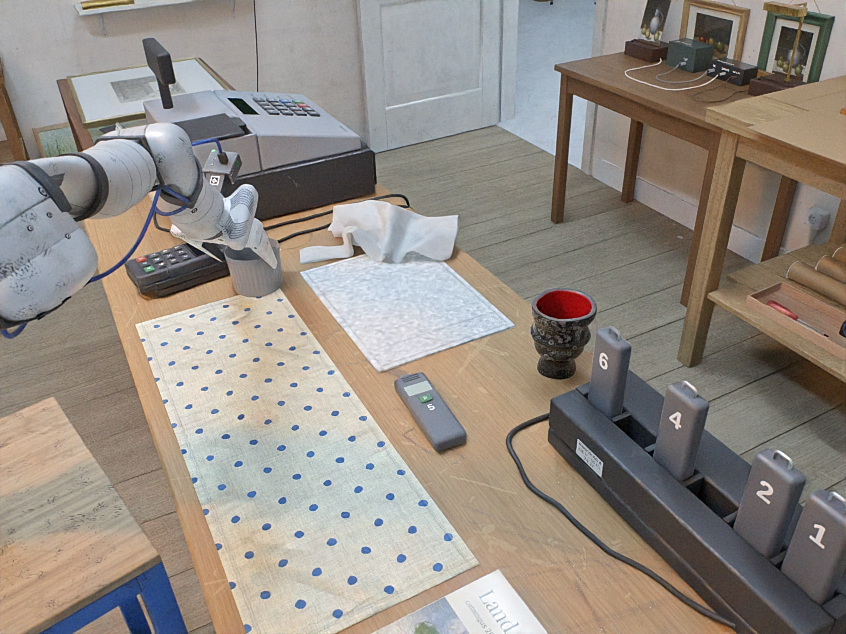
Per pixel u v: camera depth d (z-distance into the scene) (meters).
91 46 3.437
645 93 2.702
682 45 2.898
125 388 2.508
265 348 1.100
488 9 4.146
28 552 0.954
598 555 0.774
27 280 0.539
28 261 0.538
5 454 1.108
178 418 0.975
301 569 0.770
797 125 1.918
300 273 1.286
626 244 3.241
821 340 2.072
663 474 0.766
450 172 3.972
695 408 0.712
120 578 0.919
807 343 2.099
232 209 0.996
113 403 2.444
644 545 0.783
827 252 2.528
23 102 3.416
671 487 0.750
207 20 3.622
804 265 2.349
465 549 0.784
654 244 3.233
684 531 0.713
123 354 2.673
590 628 0.704
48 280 0.545
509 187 3.785
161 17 3.519
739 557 0.677
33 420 1.171
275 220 1.464
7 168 0.548
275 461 0.903
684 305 2.812
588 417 0.842
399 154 4.215
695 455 0.749
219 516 0.833
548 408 0.970
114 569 0.928
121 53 3.512
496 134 4.433
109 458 2.228
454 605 0.703
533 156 4.124
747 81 2.739
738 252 3.131
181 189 0.879
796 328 2.133
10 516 1.006
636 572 0.755
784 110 2.032
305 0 3.798
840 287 2.240
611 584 0.744
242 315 1.178
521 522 0.814
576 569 0.760
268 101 1.600
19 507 1.019
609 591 0.737
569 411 0.852
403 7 3.898
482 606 0.701
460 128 4.434
